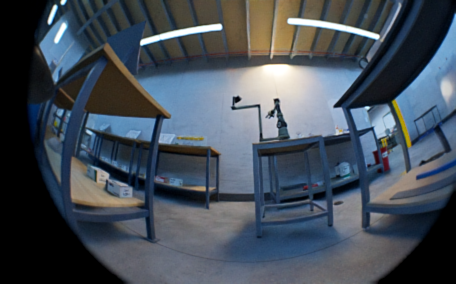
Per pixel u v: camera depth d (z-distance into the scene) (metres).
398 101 2.738
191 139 2.172
